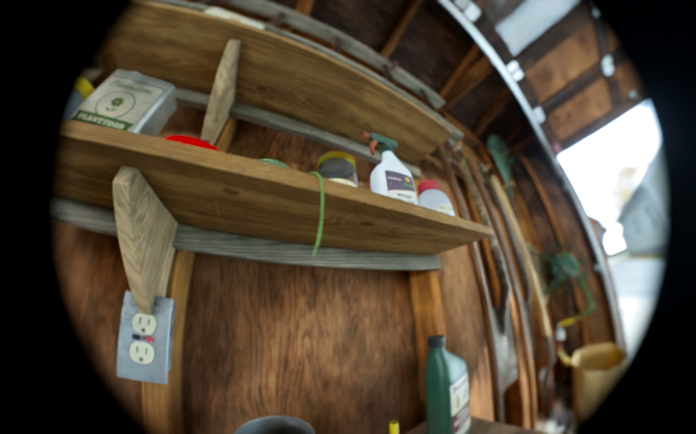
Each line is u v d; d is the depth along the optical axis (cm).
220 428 19.1
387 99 41.3
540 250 135.5
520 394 52.1
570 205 122.1
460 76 120.3
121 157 10.2
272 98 38.5
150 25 17.1
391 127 49.2
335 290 43.8
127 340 12.4
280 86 36.1
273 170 16.5
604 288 85.2
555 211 133.8
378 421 33.0
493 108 149.6
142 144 10.4
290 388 29.1
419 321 49.3
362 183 63.5
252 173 15.2
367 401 34.6
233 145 44.4
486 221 62.5
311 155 57.0
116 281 20.1
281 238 30.5
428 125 48.5
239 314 31.1
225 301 30.7
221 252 25.5
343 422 29.8
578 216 114.7
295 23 68.9
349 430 29.3
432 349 29.2
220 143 34.6
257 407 24.4
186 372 21.2
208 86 32.3
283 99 39.2
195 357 23.3
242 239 28.1
